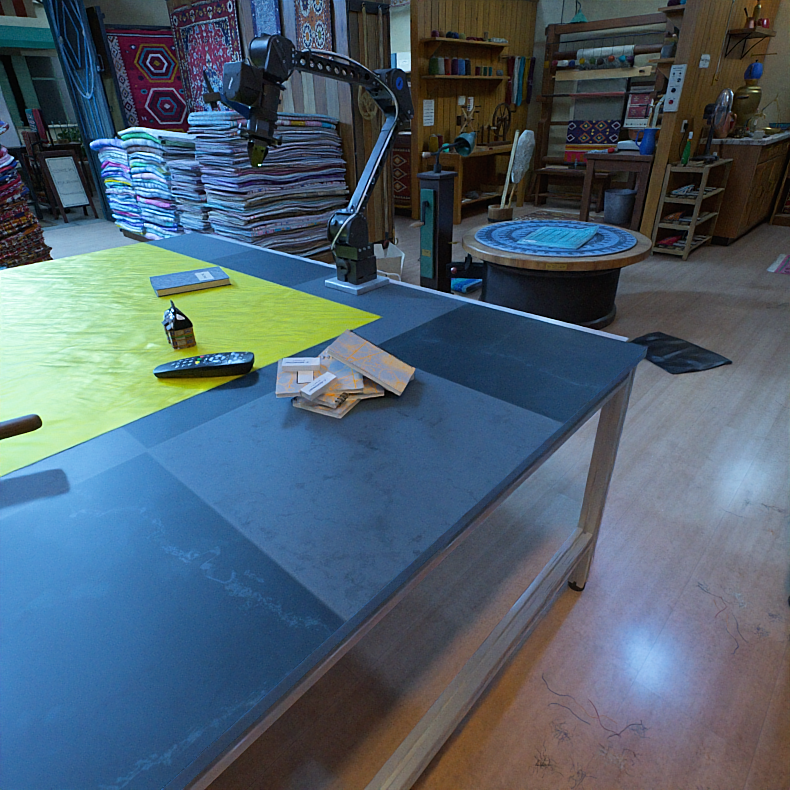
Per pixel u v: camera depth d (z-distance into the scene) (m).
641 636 1.298
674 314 3.200
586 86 6.128
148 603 0.556
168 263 1.786
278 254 1.858
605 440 1.192
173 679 0.481
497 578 1.468
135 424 0.874
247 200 3.729
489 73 5.902
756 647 1.264
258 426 0.858
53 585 0.580
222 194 3.844
